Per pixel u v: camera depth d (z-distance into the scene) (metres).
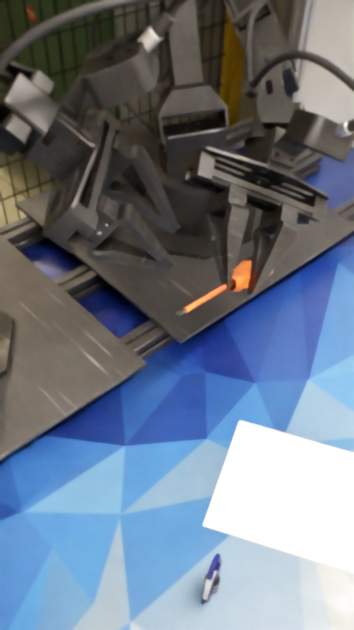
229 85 2.116
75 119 0.443
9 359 0.716
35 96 0.427
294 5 1.052
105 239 0.497
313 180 1.072
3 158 2.578
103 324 0.815
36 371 0.709
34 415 0.670
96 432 0.705
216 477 0.678
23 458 0.676
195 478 0.675
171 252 0.856
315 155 1.068
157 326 0.785
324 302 0.872
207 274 0.839
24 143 0.427
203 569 0.609
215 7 1.980
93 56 0.420
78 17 0.352
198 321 0.780
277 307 0.859
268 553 0.625
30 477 0.662
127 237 0.878
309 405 0.751
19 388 0.692
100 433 0.704
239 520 0.645
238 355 0.796
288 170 0.563
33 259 0.889
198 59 0.777
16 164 2.556
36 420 0.666
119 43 0.417
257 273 0.596
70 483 0.661
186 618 0.578
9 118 0.420
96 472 0.671
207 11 1.967
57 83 2.124
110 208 0.462
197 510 0.650
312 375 0.783
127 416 0.722
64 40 1.960
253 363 0.789
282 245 0.585
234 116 2.225
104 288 0.860
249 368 0.783
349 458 0.705
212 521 0.643
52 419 0.668
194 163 0.545
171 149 0.806
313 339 0.824
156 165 0.854
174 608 0.583
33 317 0.764
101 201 0.458
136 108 2.006
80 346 0.739
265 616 0.584
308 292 0.884
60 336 0.747
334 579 0.612
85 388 0.698
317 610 0.591
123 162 0.515
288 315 0.850
